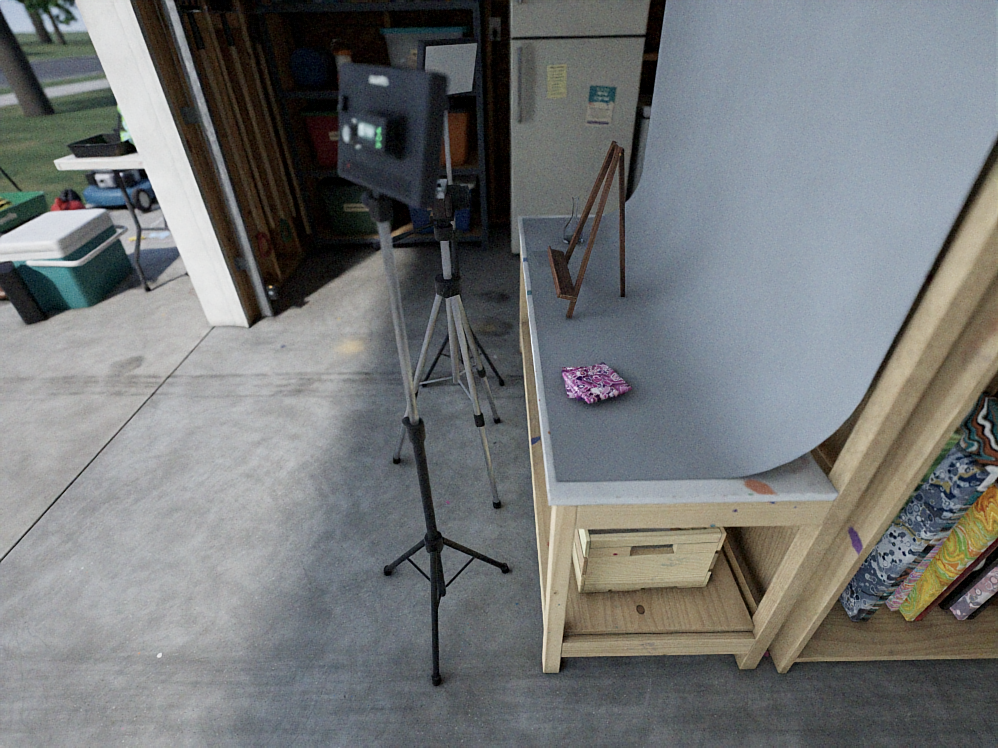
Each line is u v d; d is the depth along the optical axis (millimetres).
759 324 1003
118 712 1117
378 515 1549
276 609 1306
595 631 1094
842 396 771
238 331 2488
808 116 843
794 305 898
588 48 2508
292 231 3091
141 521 1545
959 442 944
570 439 916
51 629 1273
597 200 2952
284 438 1843
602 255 1616
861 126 721
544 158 2812
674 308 1269
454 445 1797
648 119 2756
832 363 798
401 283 2910
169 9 1838
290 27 3013
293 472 1703
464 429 1867
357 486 1647
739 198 1096
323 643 1233
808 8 836
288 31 3023
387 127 592
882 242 688
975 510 1022
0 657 1218
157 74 1871
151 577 1388
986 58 534
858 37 722
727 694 1126
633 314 1294
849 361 758
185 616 1295
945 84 584
